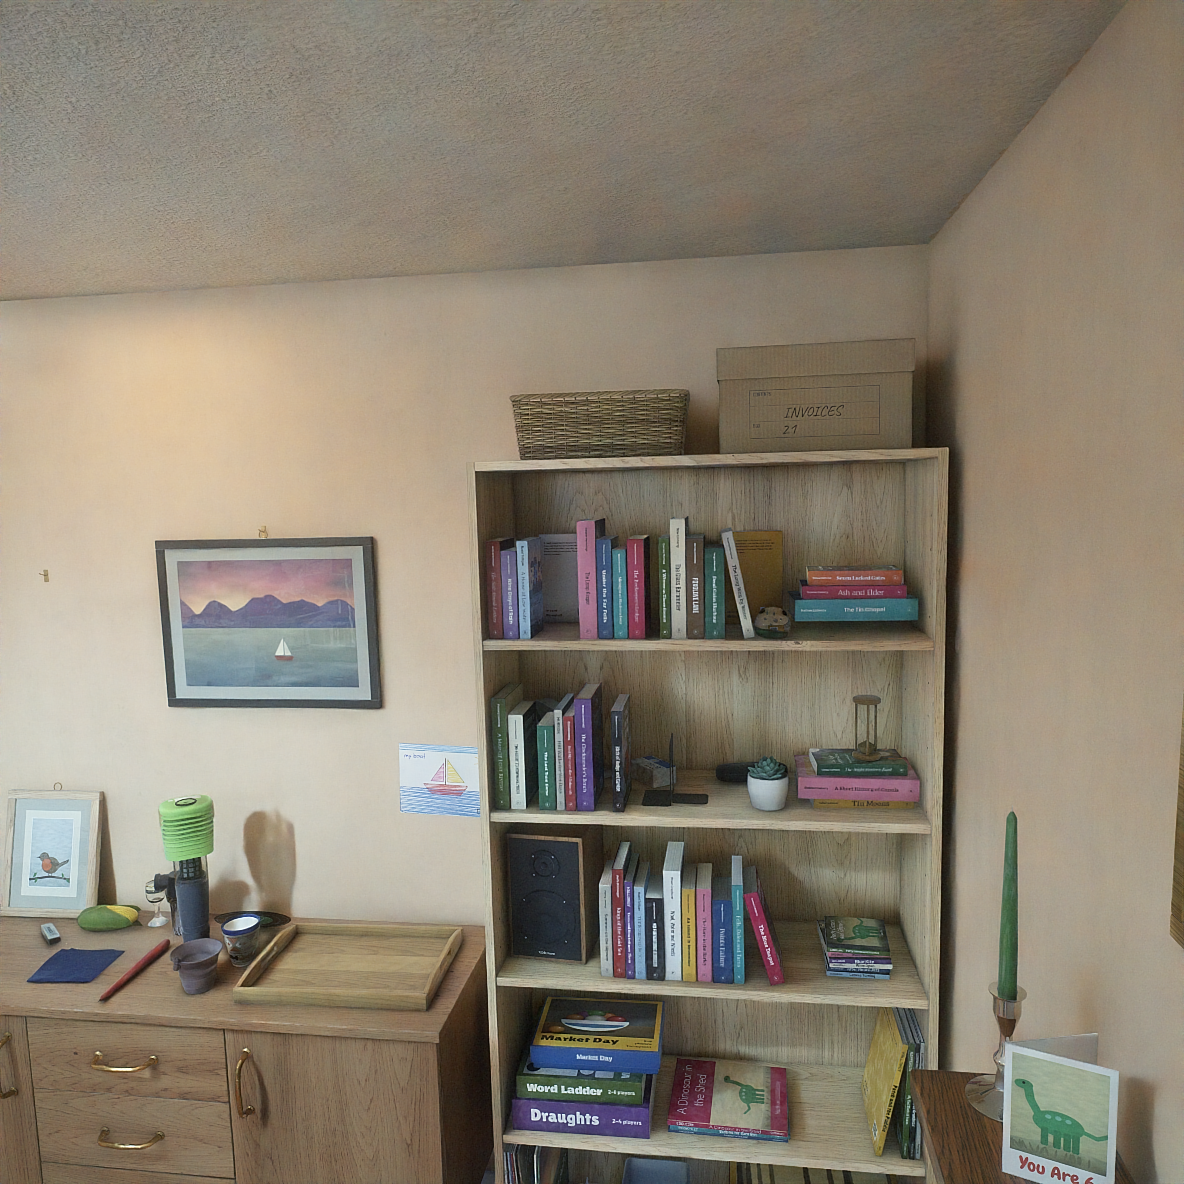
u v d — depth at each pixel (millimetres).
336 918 2347
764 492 2033
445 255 1950
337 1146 1901
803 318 2013
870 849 2092
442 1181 1875
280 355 2195
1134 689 971
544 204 1617
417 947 2150
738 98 1193
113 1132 1976
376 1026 1852
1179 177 865
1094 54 1062
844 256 1986
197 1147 1950
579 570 1814
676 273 2041
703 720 2113
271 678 2281
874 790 1826
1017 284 1354
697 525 2063
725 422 1753
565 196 1576
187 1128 1948
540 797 1882
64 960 2139
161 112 1190
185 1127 1949
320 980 2015
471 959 2106
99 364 2264
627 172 1463
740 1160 1887
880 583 1797
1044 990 1263
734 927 1857
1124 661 996
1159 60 903
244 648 2282
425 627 2221
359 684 2250
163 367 2241
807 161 1434
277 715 2305
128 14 947
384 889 2318
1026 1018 1343
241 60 1053
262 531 2244
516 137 1306
